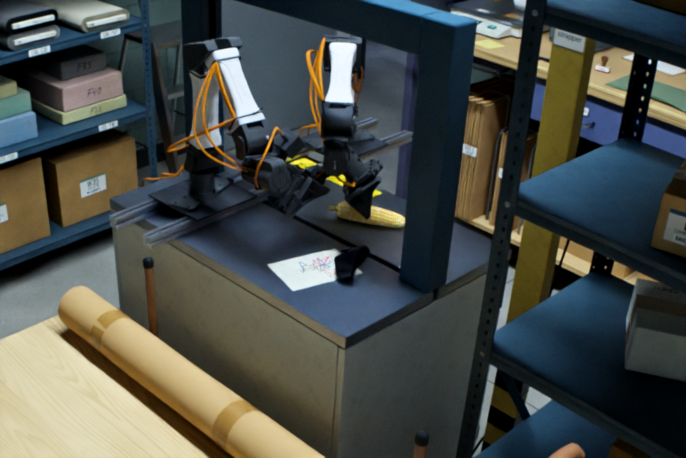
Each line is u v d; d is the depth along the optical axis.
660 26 1.281
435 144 1.807
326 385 1.984
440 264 1.987
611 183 1.612
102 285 3.540
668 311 1.676
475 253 2.159
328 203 2.353
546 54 3.161
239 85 1.976
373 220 2.238
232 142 4.575
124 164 3.687
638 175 1.648
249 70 4.417
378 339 1.954
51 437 2.034
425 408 2.247
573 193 1.571
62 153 3.537
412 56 3.462
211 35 2.228
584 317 1.837
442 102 1.747
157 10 4.050
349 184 2.136
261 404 2.215
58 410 2.110
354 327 1.899
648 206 1.542
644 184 1.616
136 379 2.149
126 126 4.255
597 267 2.003
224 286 2.125
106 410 2.114
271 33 4.392
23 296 3.474
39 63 3.473
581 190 1.582
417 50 1.737
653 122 2.800
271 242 2.182
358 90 2.515
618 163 1.688
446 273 2.021
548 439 2.052
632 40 1.254
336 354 1.913
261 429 1.899
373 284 2.036
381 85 5.441
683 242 1.381
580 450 1.332
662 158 1.721
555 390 1.655
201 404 1.985
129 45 4.042
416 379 2.148
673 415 1.587
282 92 4.635
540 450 2.022
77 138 3.375
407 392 2.147
